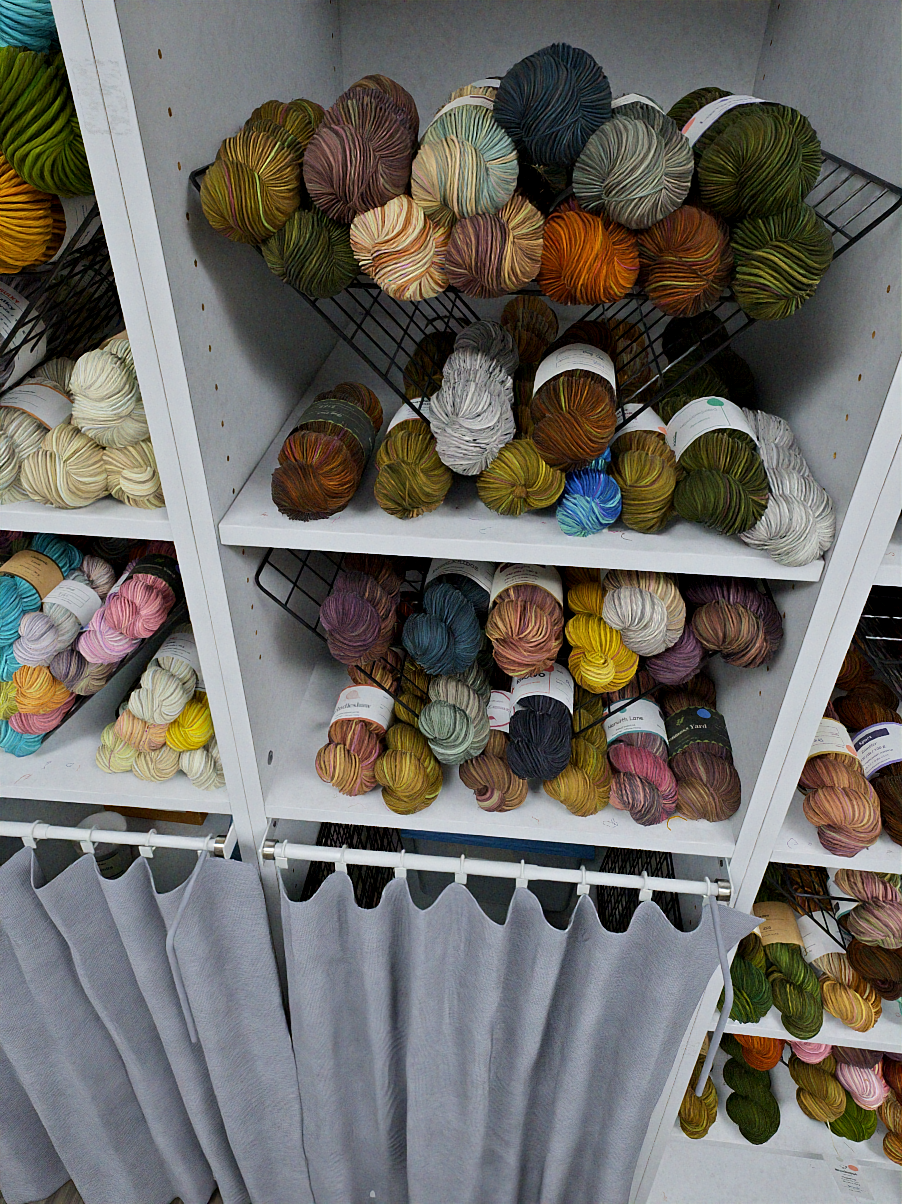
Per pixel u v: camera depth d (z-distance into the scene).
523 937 0.924
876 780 0.874
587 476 0.662
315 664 1.085
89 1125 1.256
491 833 0.882
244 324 0.730
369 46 1.015
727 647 0.718
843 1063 1.214
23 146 0.531
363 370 0.999
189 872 1.532
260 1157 1.272
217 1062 1.080
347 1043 1.137
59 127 0.533
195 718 0.870
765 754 0.779
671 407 0.742
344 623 0.757
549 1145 1.172
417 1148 1.175
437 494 0.659
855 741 0.922
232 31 0.666
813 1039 1.060
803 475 0.683
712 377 0.759
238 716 0.814
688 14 0.970
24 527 0.711
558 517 0.674
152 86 0.536
